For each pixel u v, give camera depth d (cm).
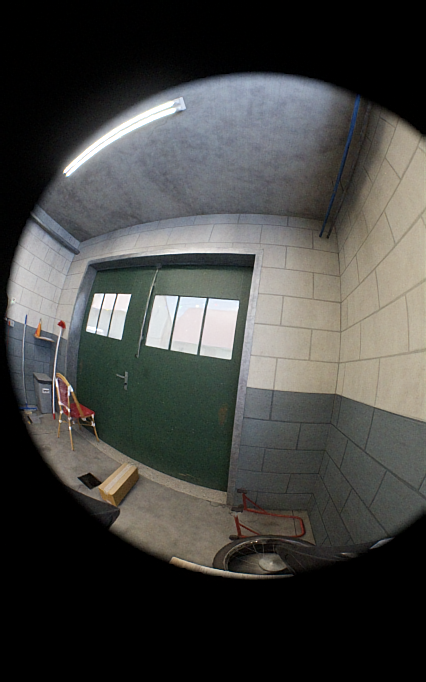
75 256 201.6
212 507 112.8
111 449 151.5
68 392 119.2
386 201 69.4
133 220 184.8
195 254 177.1
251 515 108.0
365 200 95.5
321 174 116.7
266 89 42.5
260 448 135.3
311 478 125.2
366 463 66.7
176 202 163.7
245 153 105.7
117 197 137.5
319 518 83.7
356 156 72.7
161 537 52.3
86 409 153.6
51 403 136.7
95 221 167.9
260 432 138.5
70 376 166.2
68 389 119.8
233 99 52.2
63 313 178.9
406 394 55.1
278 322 156.1
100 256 190.7
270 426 139.2
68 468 65.9
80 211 136.7
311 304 157.6
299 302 158.6
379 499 41.7
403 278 65.3
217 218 183.6
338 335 150.9
